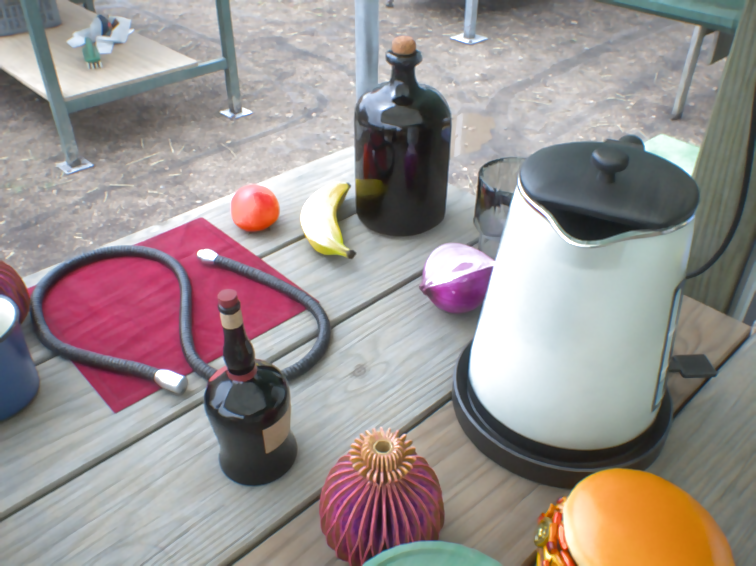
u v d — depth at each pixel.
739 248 0.698
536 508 0.515
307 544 0.490
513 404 0.522
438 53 3.543
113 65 2.626
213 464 0.545
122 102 3.002
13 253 2.077
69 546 0.487
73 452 0.553
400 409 0.593
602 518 0.405
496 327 0.517
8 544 0.488
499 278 0.507
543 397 0.502
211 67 2.721
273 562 0.479
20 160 2.560
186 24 3.900
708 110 2.980
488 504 0.518
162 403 0.596
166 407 0.593
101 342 0.657
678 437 0.571
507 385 0.520
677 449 0.561
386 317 0.691
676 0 0.796
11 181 2.432
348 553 0.465
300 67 3.361
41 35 2.233
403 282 0.741
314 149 2.653
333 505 0.449
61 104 2.374
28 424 0.576
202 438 0.566
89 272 0.746
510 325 0.500
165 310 0.696
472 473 0.540
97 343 0.656
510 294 0.494
